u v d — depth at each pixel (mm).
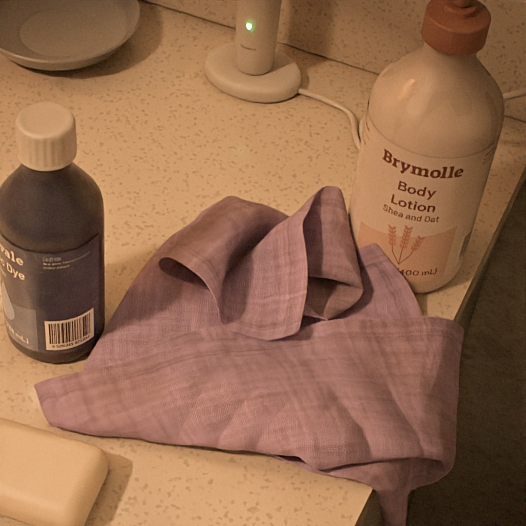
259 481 638
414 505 1218
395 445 641
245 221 697
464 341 1021
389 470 644
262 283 701
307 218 710
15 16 867
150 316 686
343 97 832
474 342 1017
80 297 643
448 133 624
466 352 1030
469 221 685
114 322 683
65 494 602
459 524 1207
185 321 684
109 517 623
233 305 696
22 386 673
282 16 846
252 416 635
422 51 624
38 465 612
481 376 1042
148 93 829
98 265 639
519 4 757
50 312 645
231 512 626
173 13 886
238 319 688
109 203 762
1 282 654
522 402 1042
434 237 679
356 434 635
